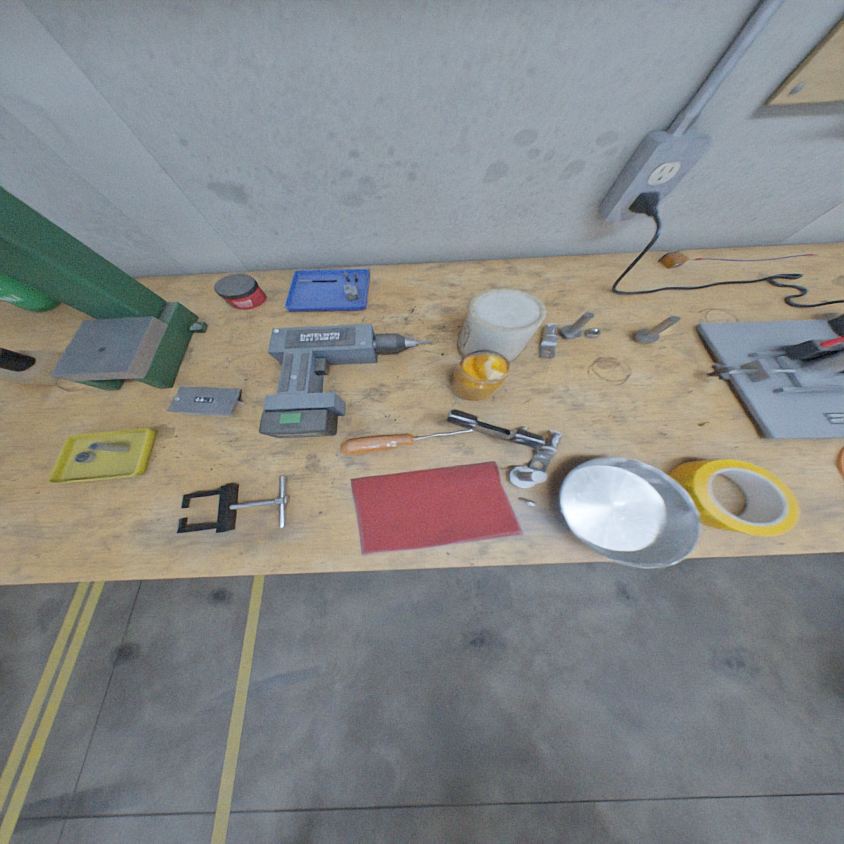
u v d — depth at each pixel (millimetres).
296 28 271
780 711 873
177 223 465
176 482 378
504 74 308
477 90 320
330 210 454
